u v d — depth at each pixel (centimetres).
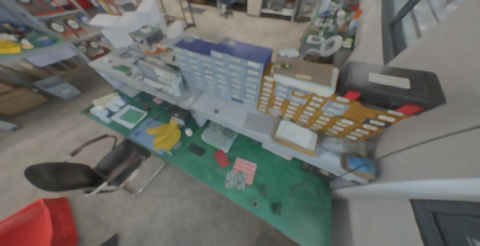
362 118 71.7
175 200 168.3
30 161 203.6
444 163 55.6
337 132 85.4
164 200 168.7
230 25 457.9
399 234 70.9
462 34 72.7
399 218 72.5
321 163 82.1
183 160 115.9
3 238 160.5
